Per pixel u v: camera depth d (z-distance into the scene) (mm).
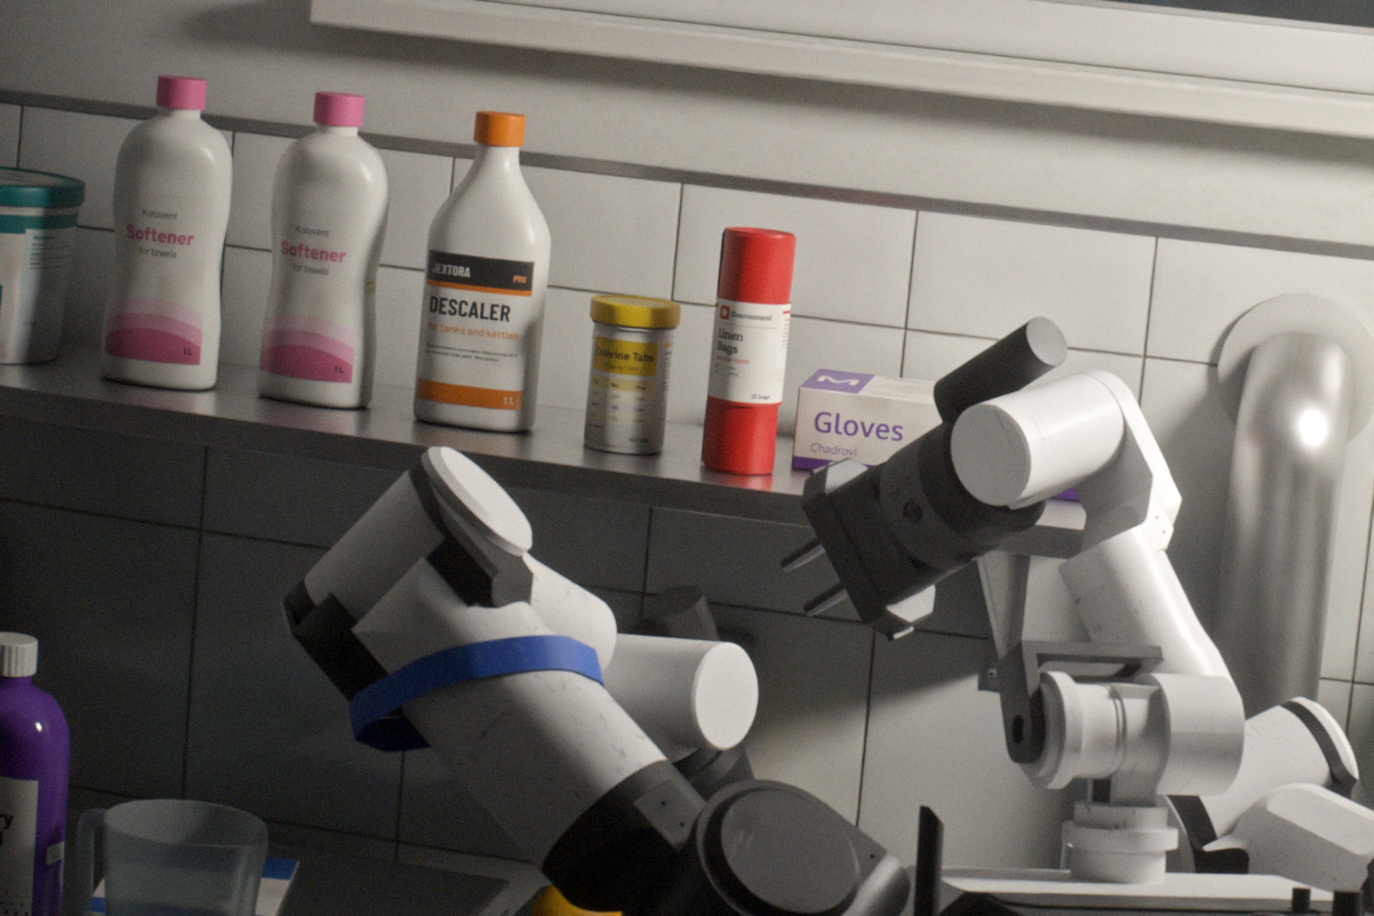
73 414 2725
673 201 2945
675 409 2947
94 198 3017
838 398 2758
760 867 1736
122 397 2747
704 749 2118
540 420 2873
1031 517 2255
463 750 1817
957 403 2256
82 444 3021
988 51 2999
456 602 1837
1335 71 2959
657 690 2080
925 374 2917
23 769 2463
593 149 2960
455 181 2971
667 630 2145
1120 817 1861
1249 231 2885
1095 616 2182
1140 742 1867
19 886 2465
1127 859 1858
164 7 3012
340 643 1853
